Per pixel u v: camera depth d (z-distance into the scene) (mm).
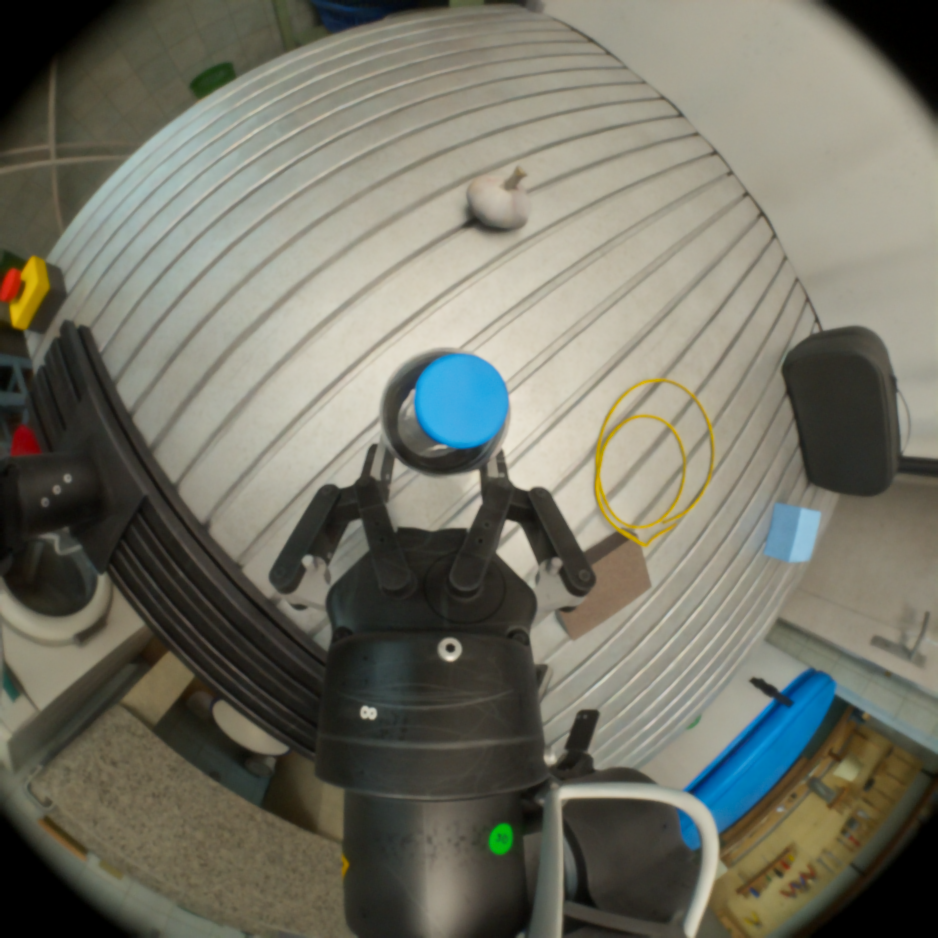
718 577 340
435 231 245
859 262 215
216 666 201
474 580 111
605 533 297
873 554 501
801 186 227
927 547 309
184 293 211
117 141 355
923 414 213
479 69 227
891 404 182
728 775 346
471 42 217
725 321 311
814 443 330
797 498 372
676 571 322
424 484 262
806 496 380
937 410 177
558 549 131
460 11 200
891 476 204
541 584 127
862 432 237
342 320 239
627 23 174
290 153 208
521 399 271
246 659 206
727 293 325
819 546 722
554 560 127
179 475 222
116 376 198
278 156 206
